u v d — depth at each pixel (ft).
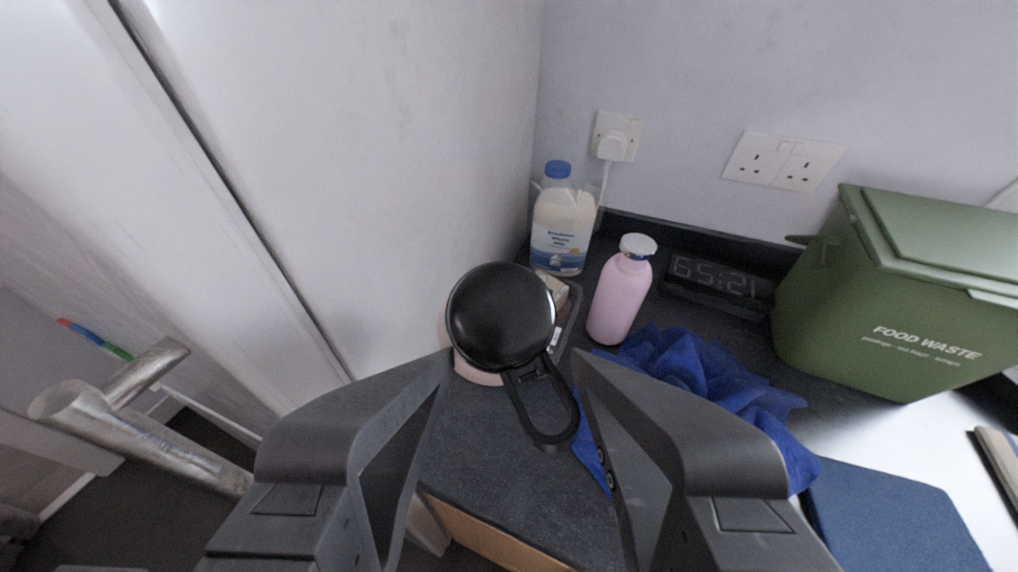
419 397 0.342
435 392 0.404
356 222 0.898
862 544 1.213
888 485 1.343
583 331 1.907
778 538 0.186
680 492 0.212
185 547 3.589
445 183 1.286
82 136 0.414
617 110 2.002
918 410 1.593
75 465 3.748
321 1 0.643
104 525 3.721
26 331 3.172
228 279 0.627
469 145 1.382
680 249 2.379
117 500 3.886
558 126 2.196
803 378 1.707
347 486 0.219
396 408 0.287
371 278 1.026
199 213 0.553
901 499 1.312
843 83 1.567
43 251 0.610
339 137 0.770
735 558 0.177
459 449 1.467
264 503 0.208
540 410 1.589
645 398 0.283
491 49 1.327
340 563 0.211
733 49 1.634
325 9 0.655
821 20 1.465
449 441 1.490
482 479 1.386
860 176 1.770
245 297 0.668
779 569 0.173
